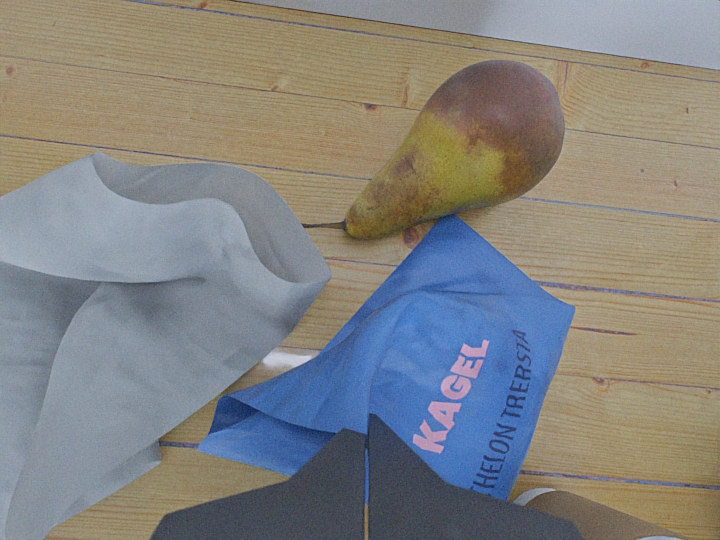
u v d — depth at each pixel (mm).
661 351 213
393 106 233
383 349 126
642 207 231
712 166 241
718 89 255
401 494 77
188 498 179
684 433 204
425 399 164
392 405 167
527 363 167
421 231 217
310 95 230
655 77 253
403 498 76
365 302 203
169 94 223
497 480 167
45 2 230
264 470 184
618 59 254
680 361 212
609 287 218
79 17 229
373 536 66
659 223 230
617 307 216
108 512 176
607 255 223
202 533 67
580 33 240
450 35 247
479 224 221
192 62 229
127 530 175
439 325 148
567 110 242
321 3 236
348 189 219
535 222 224
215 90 226
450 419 164
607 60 253
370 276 209
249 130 222
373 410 167
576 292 216
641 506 194
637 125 244
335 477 84
